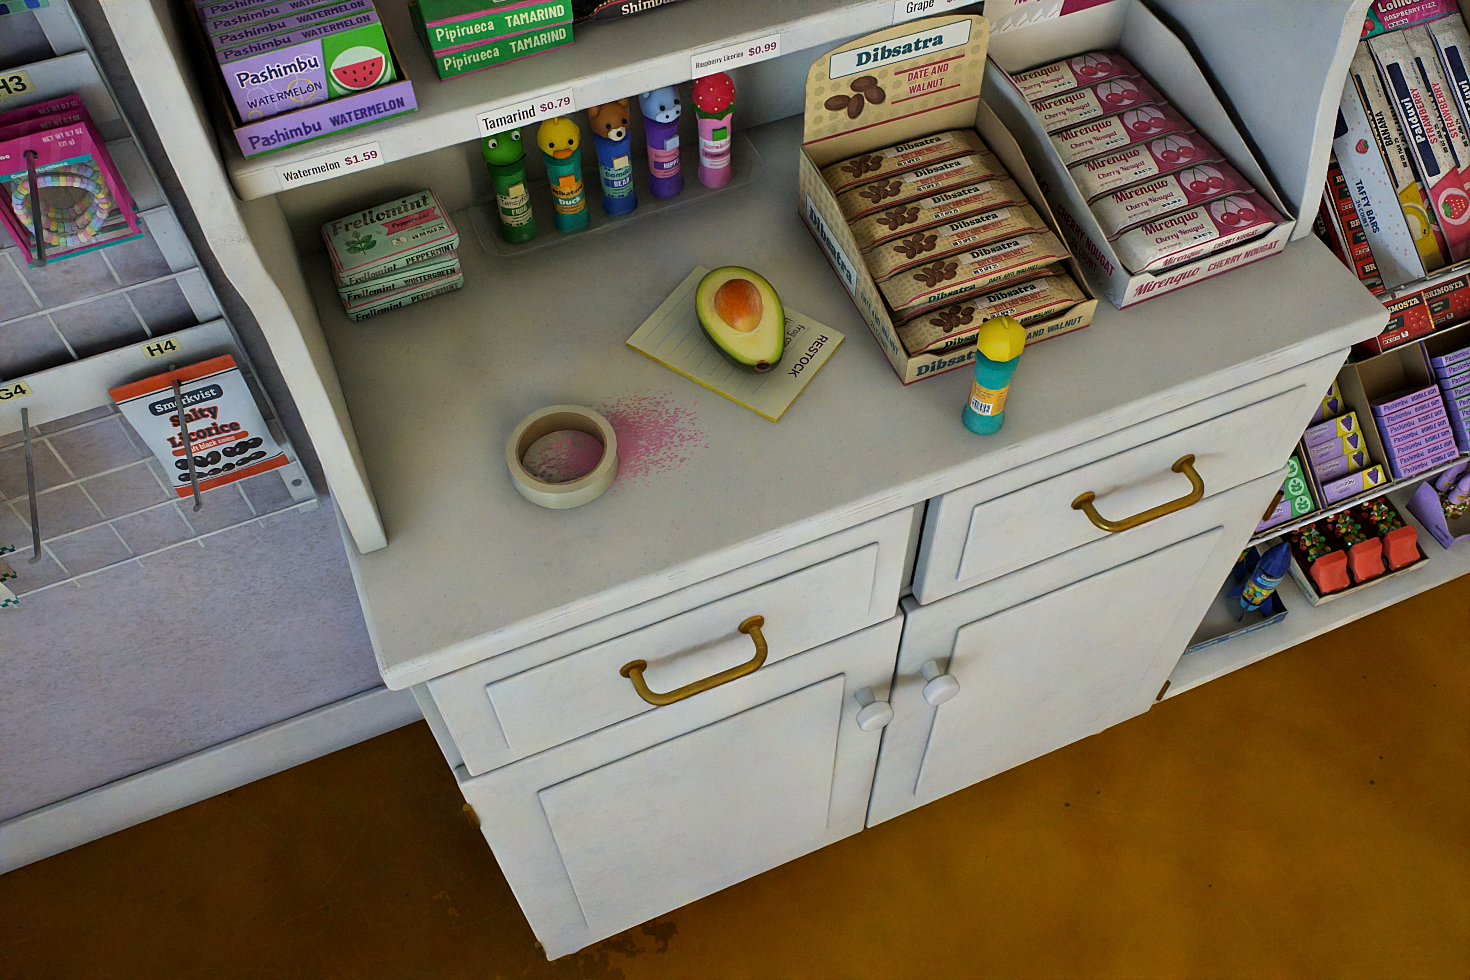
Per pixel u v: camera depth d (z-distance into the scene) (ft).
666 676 3.222
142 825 5.388
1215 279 3.351
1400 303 4.635
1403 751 5.505
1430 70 3.531
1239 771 5.463
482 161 3.444
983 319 2.862
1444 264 3.474
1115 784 5.436
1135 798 5.400
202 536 4.100
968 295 3.183
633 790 3.699
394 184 3.389
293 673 5.041
